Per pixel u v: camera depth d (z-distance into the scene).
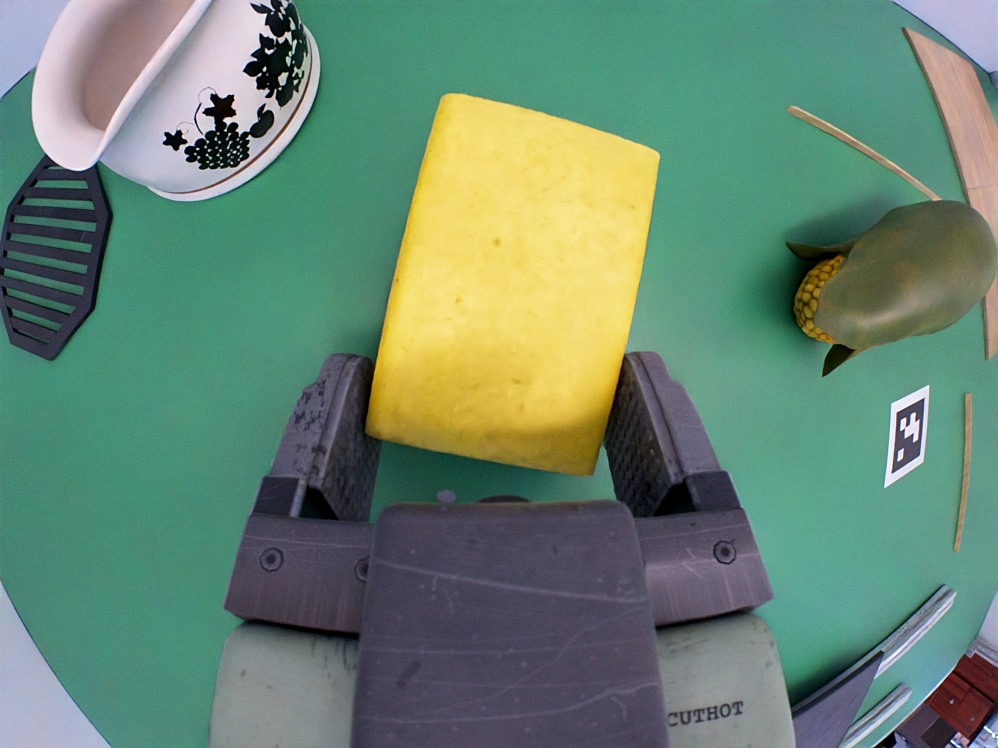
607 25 0.143
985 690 0.713
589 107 0.147
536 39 0.142
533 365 0.111
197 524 0.152
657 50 0.146
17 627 0.138
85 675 0.154
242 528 0.154
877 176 0.163
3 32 0.065
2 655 0.110
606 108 0.148
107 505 0.146
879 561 0.196
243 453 0.150
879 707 0.233
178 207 0.136
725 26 0.146
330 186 0.142
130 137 0.081
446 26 0.138
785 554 0.182
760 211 0.158
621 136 0.150
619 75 0.146
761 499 0.175
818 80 0.154
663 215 0.155
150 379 0.143
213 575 0.155
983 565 0.242
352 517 0.100
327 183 0.142
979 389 0.196
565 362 0.111
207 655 0.159
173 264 0.139
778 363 0.167
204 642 0.158
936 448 0.192
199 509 0.151
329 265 0.146
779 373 0.168
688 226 0.156
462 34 0.139
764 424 0.170
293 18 0.100
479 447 0.112
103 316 0.137
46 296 0.128
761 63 0.150
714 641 0.051
